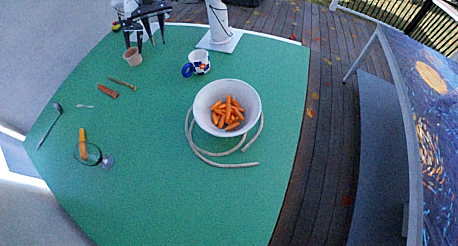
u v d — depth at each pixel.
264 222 0.425
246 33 0.836
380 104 1.116
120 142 0.587
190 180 0.503
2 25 0.603
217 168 0.514
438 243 0.257
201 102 0.491
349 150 1.206
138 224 0.442
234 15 2.330
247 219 0.434
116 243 0.410
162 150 0.558
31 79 0.963
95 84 0.774
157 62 0.784
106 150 0.575
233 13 2.382
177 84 0.695
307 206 1.054
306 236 0.952
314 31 2.028
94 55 0.933
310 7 2.431
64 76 1.294
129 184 0.507
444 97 0.509
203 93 0.496
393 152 0.909
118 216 0.454
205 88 0.497
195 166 0.523
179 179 0.506
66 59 1.252
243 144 0.544
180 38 0.868
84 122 0.655
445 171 0.358
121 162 0.547
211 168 0.516
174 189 0.492
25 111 0.975
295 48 0.753
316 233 0.950
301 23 2.139
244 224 0.428
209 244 0.407
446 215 0.288
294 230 0.986
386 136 0.977
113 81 0.754
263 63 0.712
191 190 0.487
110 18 1.558
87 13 1.259
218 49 0.770
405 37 0.794
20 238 0.242
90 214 0.456
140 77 0.745
